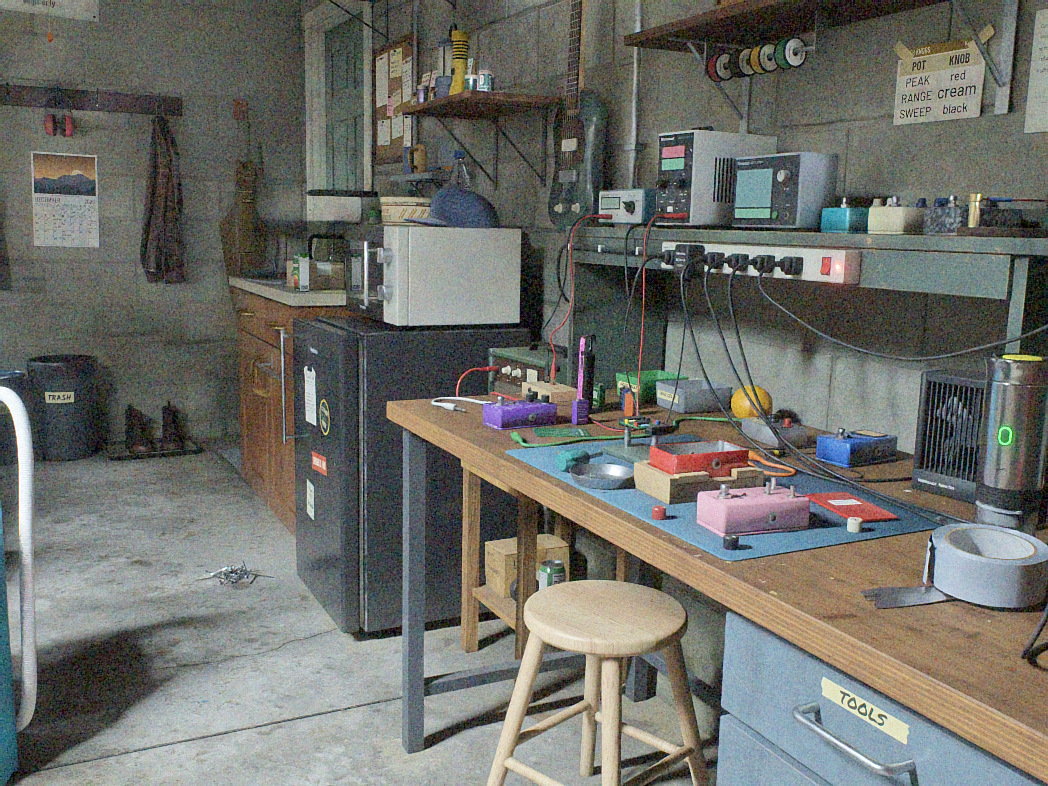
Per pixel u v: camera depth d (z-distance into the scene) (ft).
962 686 2.666
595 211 7.937
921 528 4.058
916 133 5.371
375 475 8.572
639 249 6.246
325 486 8.900
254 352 11.961
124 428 16.300
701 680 7.149
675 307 7.441
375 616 8.781
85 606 9.516
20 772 6.670
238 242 16.271
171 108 15.790
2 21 14.647
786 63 5.592
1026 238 3.867
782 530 3.966
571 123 8.160
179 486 13.817
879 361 5.713
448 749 7.082
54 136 15.184
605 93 8.150
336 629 9.113
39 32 14.880
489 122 10.156
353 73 14.691
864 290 5.764
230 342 16.844
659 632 5.522
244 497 13.346
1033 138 4.757
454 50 9.119
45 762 6.798
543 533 9.577
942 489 4.584
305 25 15.945
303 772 6.746
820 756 3.267
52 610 9.403
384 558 8.732
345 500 8.487
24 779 6.588
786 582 3.422
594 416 6.321
